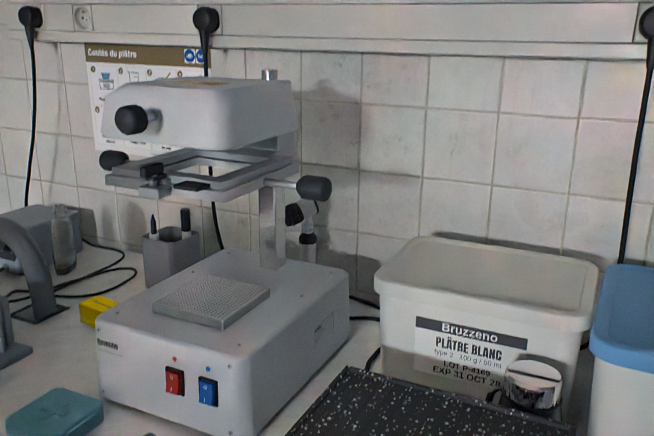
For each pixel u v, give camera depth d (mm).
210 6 1013
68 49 1240
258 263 946
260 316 776
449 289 740
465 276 778
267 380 729
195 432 740
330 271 918
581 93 853
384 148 1000
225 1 998
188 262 1113
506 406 654
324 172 1060
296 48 965
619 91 831
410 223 1015
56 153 1334
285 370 768
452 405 632
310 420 606
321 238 1098
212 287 826
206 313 753
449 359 753
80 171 1318
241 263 945
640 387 612
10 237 950
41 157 1358
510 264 819
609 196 871
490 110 911
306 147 1062
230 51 1077
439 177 972
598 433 650
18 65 1313
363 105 996
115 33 1114
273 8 965
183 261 1101
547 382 637
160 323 755
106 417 767
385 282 754
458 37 855
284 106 732
